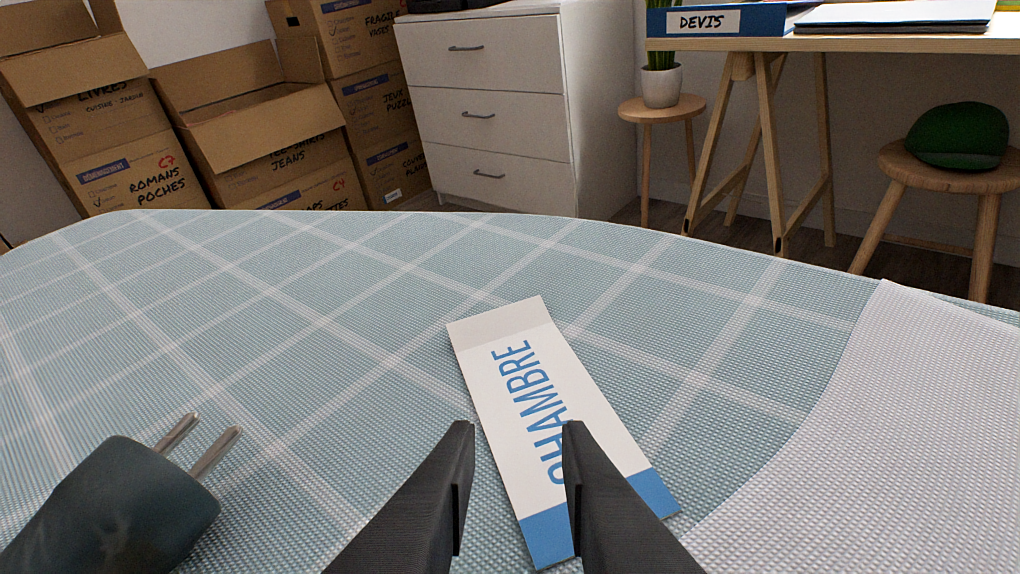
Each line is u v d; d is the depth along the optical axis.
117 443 0.132
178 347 0.231
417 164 2.547
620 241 0.253
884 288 0.195
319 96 2.063
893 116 1.513
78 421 0.198
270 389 0.198
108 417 0.198
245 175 1.952
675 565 0.063
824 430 0.148
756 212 1.928
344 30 2.086
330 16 2.028
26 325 0.269
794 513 0.129
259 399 0.194
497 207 2.251
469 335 0.204
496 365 0.190
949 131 1.103
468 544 0.135
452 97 2.014
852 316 0.186
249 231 0.330
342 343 0.216
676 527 0.131
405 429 0.172
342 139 2.206
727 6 1.106
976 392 0.150
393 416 0.178
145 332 0.246
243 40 2.155
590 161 1.889
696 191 1.434
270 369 0.209
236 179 1.931
